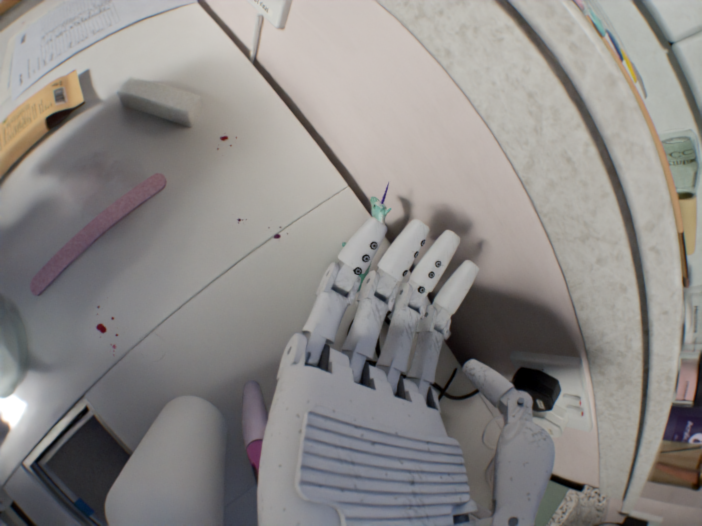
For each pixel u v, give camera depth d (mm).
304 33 185
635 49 76
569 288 147
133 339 168
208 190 210
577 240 125
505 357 271
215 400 189
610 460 174
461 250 231
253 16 205
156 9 186
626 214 91
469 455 289
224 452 145
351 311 249
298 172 246
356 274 113
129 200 176
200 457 108
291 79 244
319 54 194
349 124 233
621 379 134
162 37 195
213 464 113
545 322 195
